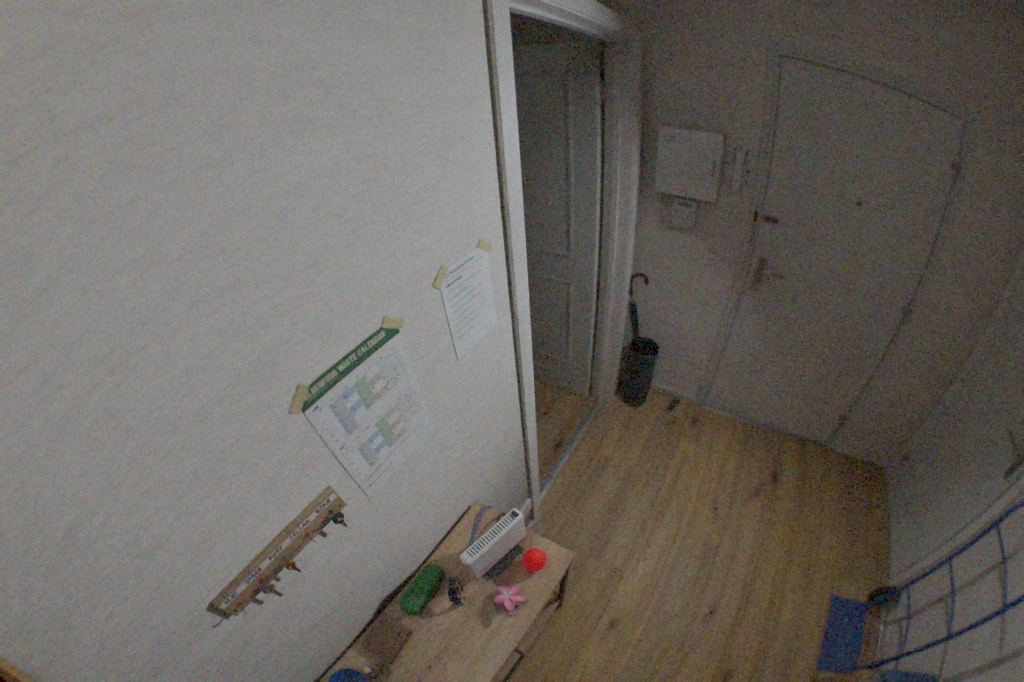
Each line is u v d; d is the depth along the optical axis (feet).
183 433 0.998
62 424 0.531
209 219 0.936
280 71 0.934
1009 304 2.015
